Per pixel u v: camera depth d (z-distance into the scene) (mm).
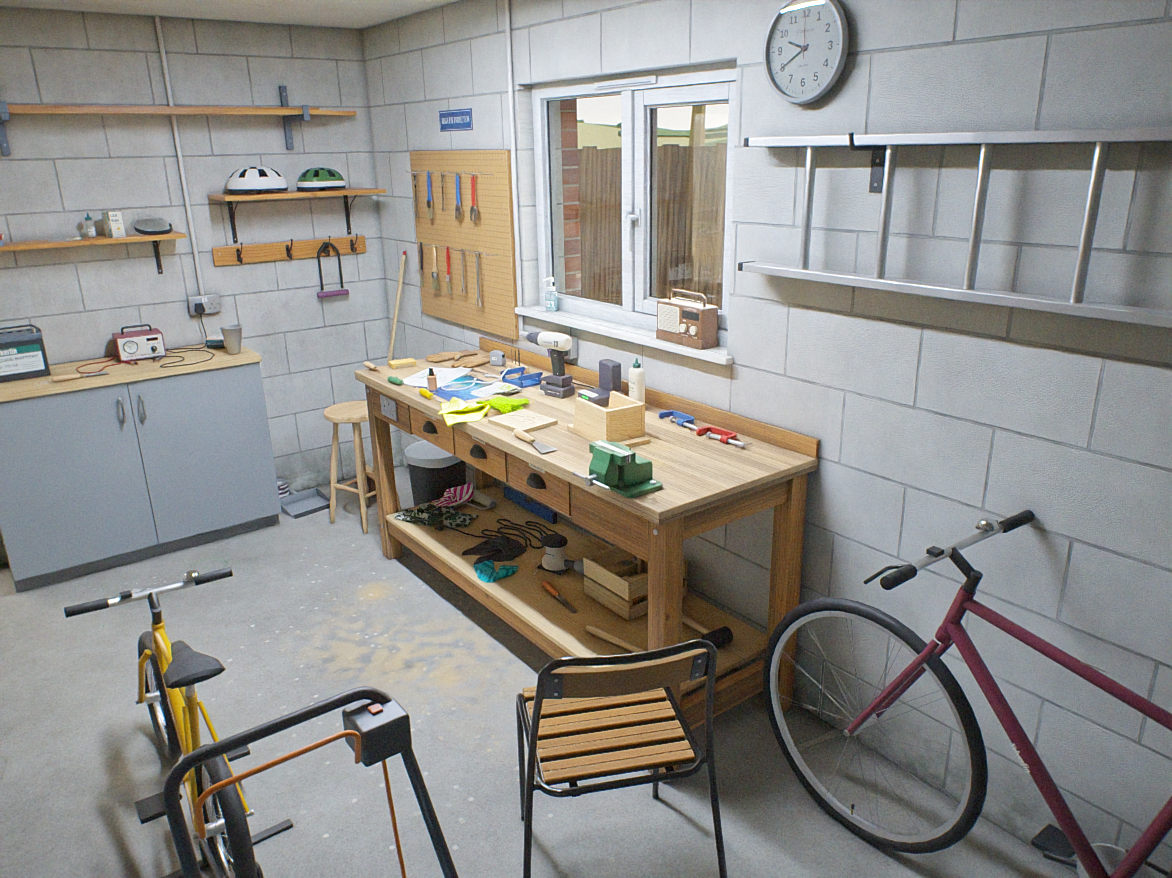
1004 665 2283
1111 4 1770
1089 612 2073
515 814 2485
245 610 3620
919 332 2276
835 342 2498
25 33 3637
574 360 3561
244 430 4166
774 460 2619
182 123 4073
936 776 2538
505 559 3509
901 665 2553
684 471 2546
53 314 3950
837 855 2320
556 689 1824
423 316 4585
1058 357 2004
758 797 2531
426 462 4227
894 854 2319
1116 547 1990
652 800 2527
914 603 2469
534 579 3349
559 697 1841
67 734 2867
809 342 2573
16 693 3092
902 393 2356
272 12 3865
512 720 2892
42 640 3427
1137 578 1968
